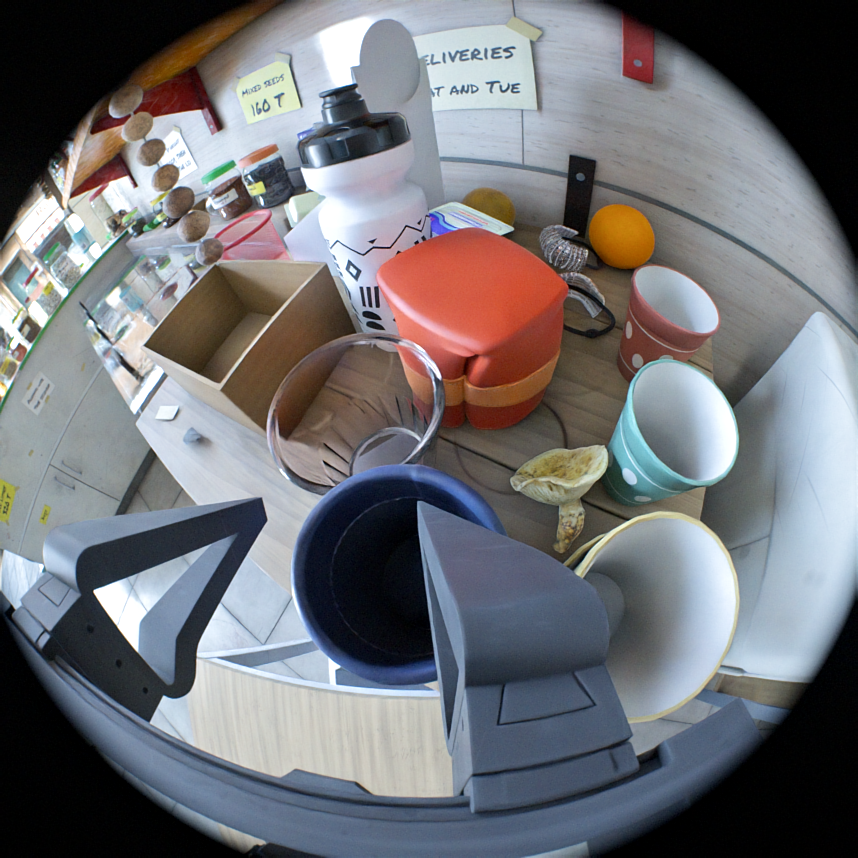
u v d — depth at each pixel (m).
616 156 0.221
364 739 0.258
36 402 0.641
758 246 0.185
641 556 0.114
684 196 0.210
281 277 0.258
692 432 0.157
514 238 0.345
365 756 0.245
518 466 0.218
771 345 0.256
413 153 0.147
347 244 0.177
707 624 0.075
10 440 0.530
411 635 0.146
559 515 0.187
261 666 0.870
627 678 0.087
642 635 0.110
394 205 0.163
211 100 0.298
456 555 0.056
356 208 0.162
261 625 0.947
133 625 0.949
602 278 0.296
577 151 0.242
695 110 0.120
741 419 0.271
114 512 1.142
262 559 0.211
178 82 0.217
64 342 0.708
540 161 0.276
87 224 0.769
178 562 1.091
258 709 0.279
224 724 0.264
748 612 0.143
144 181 0.586
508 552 0.056
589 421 0.225
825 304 0.151
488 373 0.156
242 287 0.301
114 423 1.061
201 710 0.272
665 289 0.193
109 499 1.104
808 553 0.102
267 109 0.313
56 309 0.615
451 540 0.065
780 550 0.136
